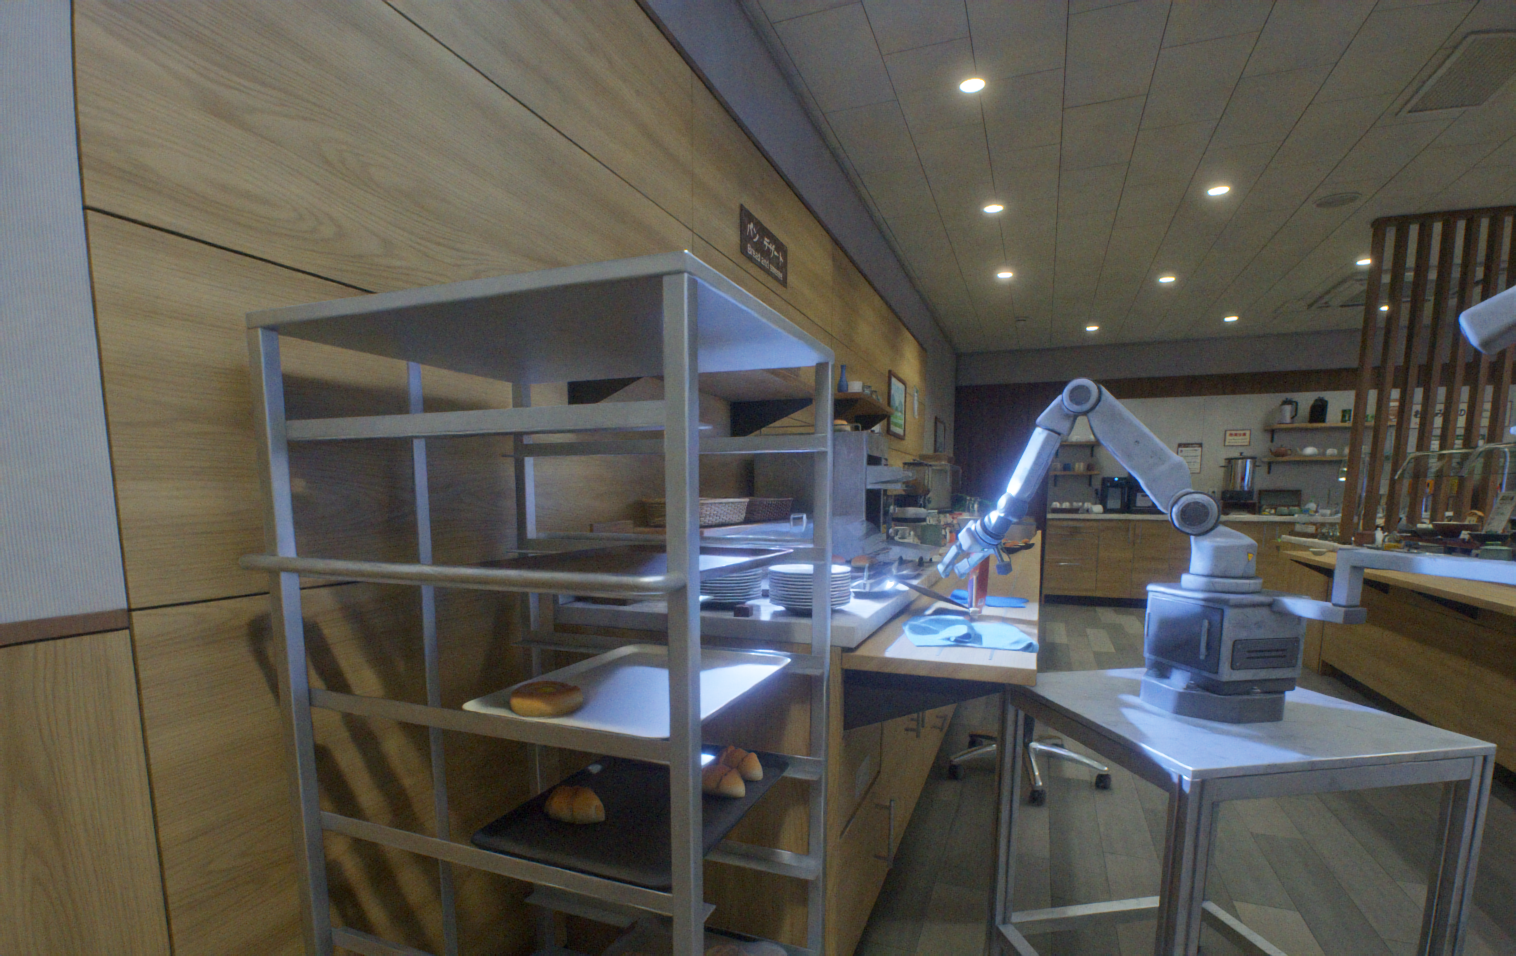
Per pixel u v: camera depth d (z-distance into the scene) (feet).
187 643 2.800
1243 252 14.648
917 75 8.511
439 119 3.808
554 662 5.001
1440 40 7.651
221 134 2.812
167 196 2.651
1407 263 15.239
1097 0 7.187
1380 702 12.032
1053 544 23.107
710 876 4.765
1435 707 10.009
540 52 4.513
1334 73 8.375
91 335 2.461
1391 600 11.448
